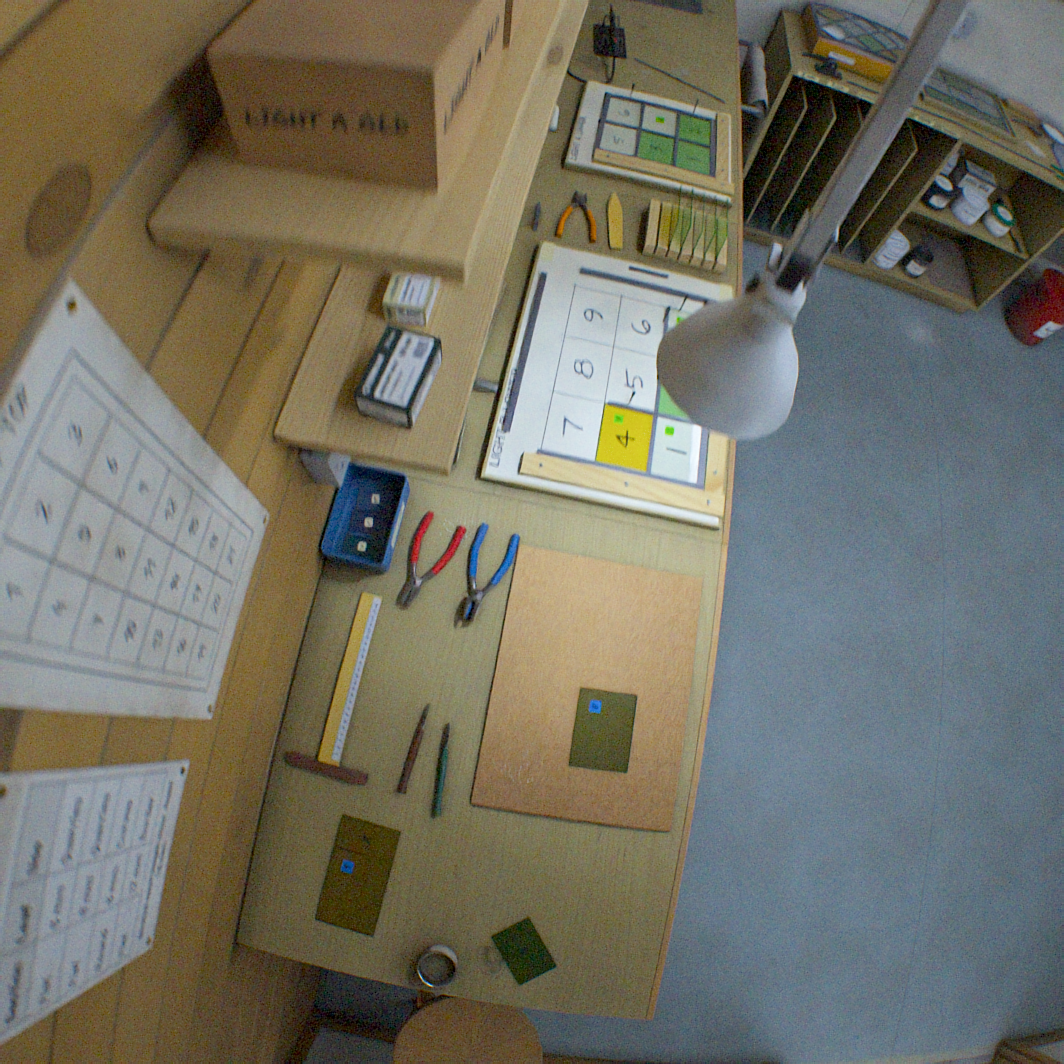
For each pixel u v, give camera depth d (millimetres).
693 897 1614
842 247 2332
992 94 1768
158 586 465
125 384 369
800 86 1830
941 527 2084
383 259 351
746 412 585
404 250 347
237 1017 773
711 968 1544
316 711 871
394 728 874
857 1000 1520
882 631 1931
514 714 892
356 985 1452
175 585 493
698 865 1647
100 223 301
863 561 2007
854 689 1858
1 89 198
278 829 808
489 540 980
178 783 541
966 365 2362
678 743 897
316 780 838
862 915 1616
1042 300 2232
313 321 686
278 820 813
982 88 1763
